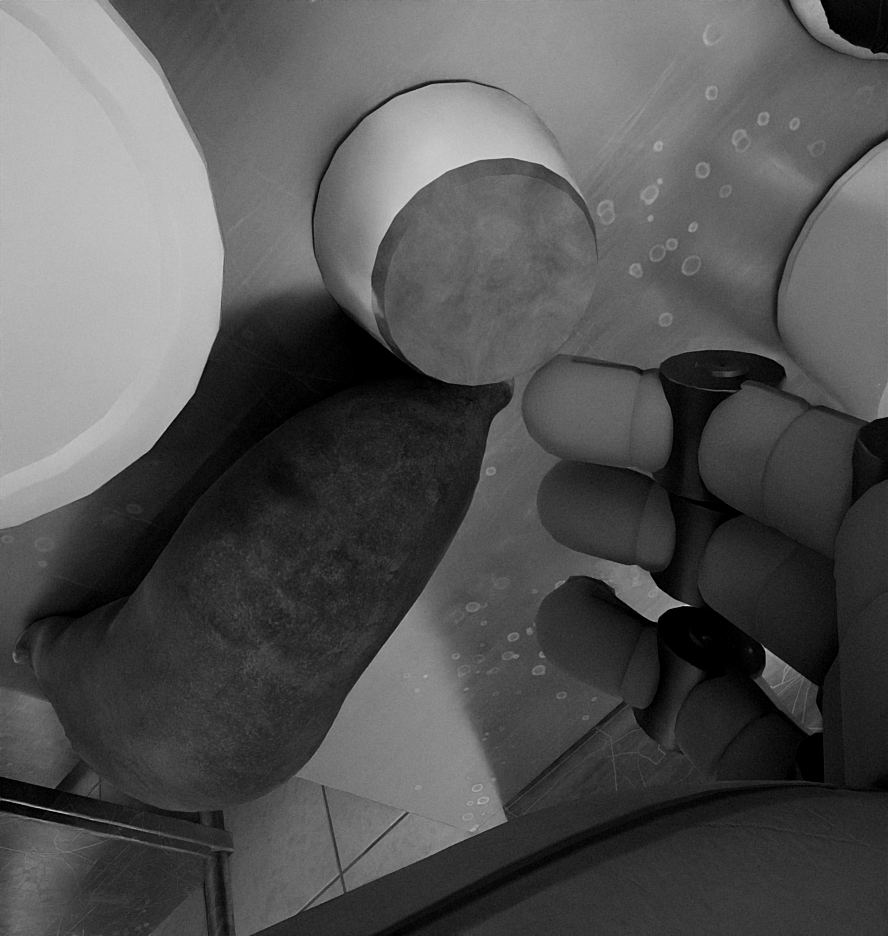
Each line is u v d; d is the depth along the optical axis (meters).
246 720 0.234
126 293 0.169
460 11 0.229
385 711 0.374
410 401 0.249
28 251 0.160
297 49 0.223
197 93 0.222
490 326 0.232
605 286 0.287
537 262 0.226
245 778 0.248
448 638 0.360
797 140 0.278
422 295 0.222
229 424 0.276
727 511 0.096
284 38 0.221
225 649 0.227
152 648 0.238
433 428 0.246
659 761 0.396
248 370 0.267
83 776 1.383
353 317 0.253
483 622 0.360
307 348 0.269
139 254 0.166
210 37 0.217
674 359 0.093
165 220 0.162
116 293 0.169
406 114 0.229
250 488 0.233
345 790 0.396
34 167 0.153
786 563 0.090
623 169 0.266
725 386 0.086
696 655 0.101
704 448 0.086
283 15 0.218
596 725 0.425
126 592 0.301
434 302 0.224
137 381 0.179
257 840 1.039
